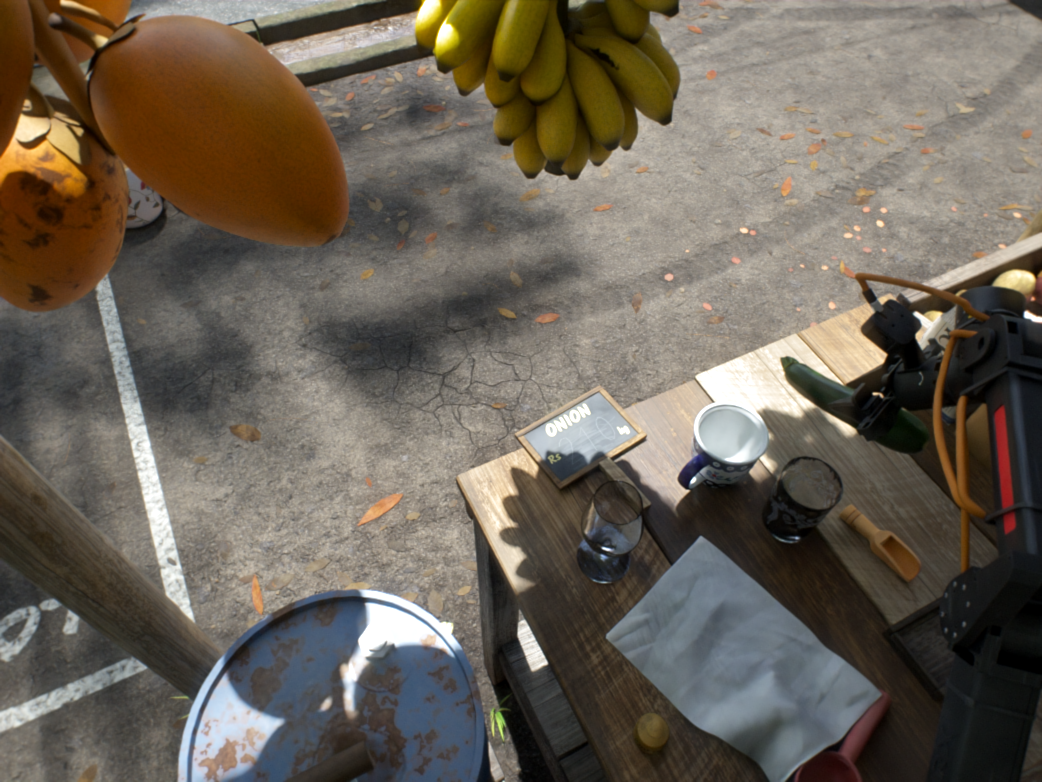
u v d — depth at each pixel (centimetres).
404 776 84.4
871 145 277.9
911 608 89.6
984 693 60.4
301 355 214.6
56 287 53.7
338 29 318.8
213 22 45.3
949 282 124.2
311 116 47.3
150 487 188.6
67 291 54.7
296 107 46.2
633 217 252.0
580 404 105.6
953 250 245.4
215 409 203.1
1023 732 60.0
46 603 170.8
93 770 150.8
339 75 297.5
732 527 95.5
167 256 237.1
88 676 161.6
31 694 159.2
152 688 160.4
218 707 88.4
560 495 97.7
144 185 235.5
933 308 127.8
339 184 49.2
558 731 132.8
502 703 159.9
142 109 41.9
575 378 211.5
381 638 91.9
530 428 102.9
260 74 44.8
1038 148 278.8
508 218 250.6
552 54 55.9
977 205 258.9
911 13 336.0
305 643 92.9
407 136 276.0
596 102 57.1
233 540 180.7
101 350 214.3
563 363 214.6
